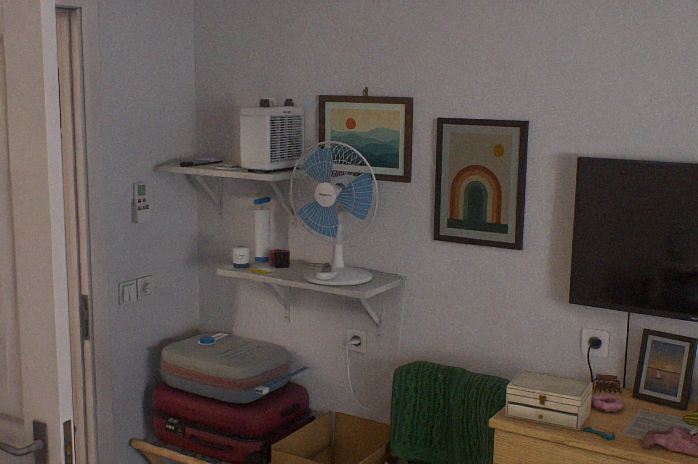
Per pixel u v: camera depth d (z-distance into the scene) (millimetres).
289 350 3227
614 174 2417
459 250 2801
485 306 2781
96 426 3028
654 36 2395
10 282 1822
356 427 3088
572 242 2509
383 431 3031
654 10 2386
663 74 2397
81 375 2995
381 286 2771
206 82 3253
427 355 2919
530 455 2272
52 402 1792
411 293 2917
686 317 2370
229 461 2940
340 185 2912
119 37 2935
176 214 3269
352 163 2954
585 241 2487
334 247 2840
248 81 3149
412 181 2855
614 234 2441
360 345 3045
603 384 2506
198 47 3249
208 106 3264
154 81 3098
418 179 2842
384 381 3025
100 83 2865
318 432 3059
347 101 2917
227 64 3189
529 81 2599
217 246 3340
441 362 2895
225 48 3183
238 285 3312
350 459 3108
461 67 2707
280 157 2964
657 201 2366
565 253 2617
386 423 3045
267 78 3103
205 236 3364
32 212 1739
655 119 2425
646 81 2423
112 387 3075
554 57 2550
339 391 3133
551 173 2604
